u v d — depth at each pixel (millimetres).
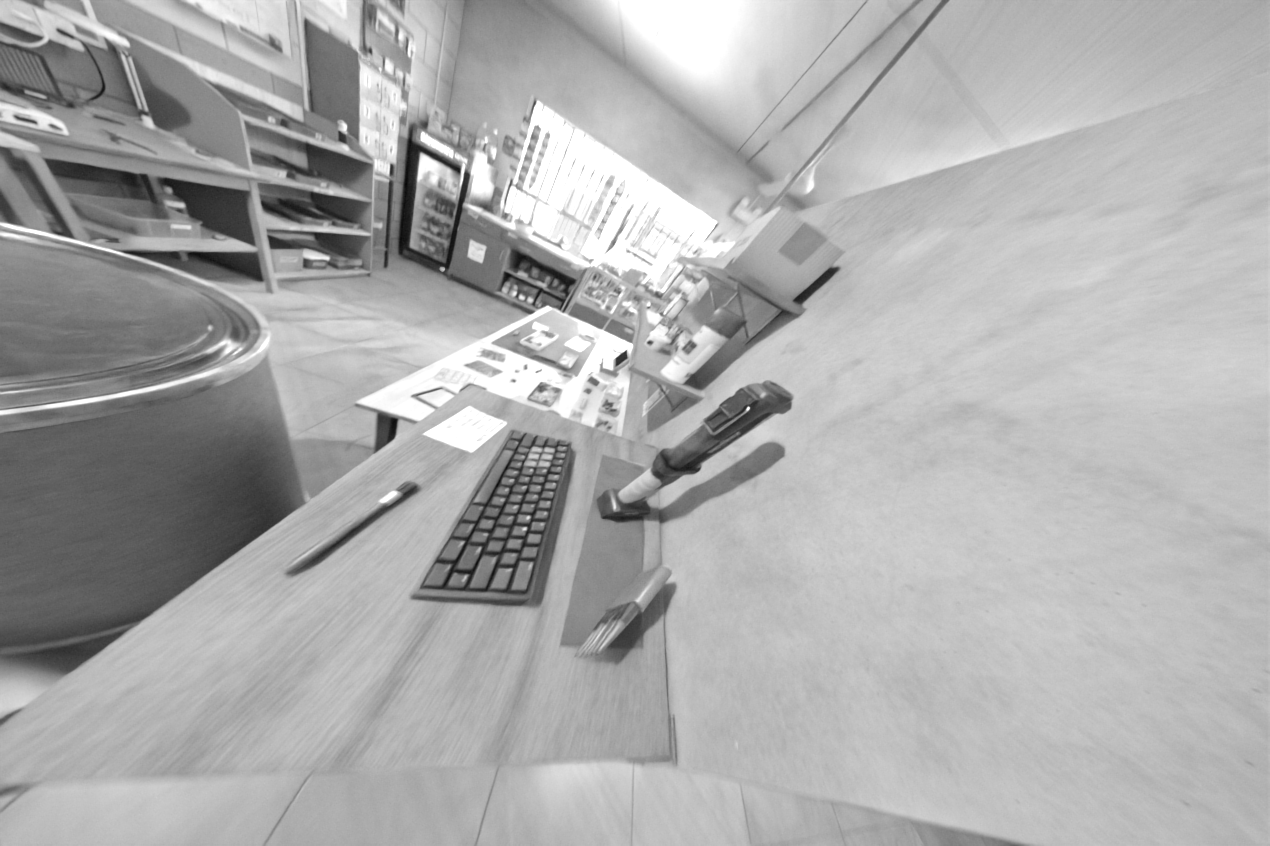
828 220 611
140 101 1241
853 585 227
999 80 1123
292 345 1486
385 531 301
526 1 2182
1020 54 1020
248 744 179
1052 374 199
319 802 597
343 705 205
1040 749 134
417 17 1975
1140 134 233
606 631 277
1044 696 140
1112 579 142
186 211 1414
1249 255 160
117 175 1312
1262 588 115
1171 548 134
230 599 220
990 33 1011
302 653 215
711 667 287
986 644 161
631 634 330
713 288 1106
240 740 178
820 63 1455
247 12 1358
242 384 468
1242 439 134
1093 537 152
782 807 930
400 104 2154
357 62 1629
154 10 1169
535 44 2324
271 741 183
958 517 199
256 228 1478
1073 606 146
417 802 647
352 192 1961
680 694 298
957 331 267
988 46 1047
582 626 314
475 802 681
